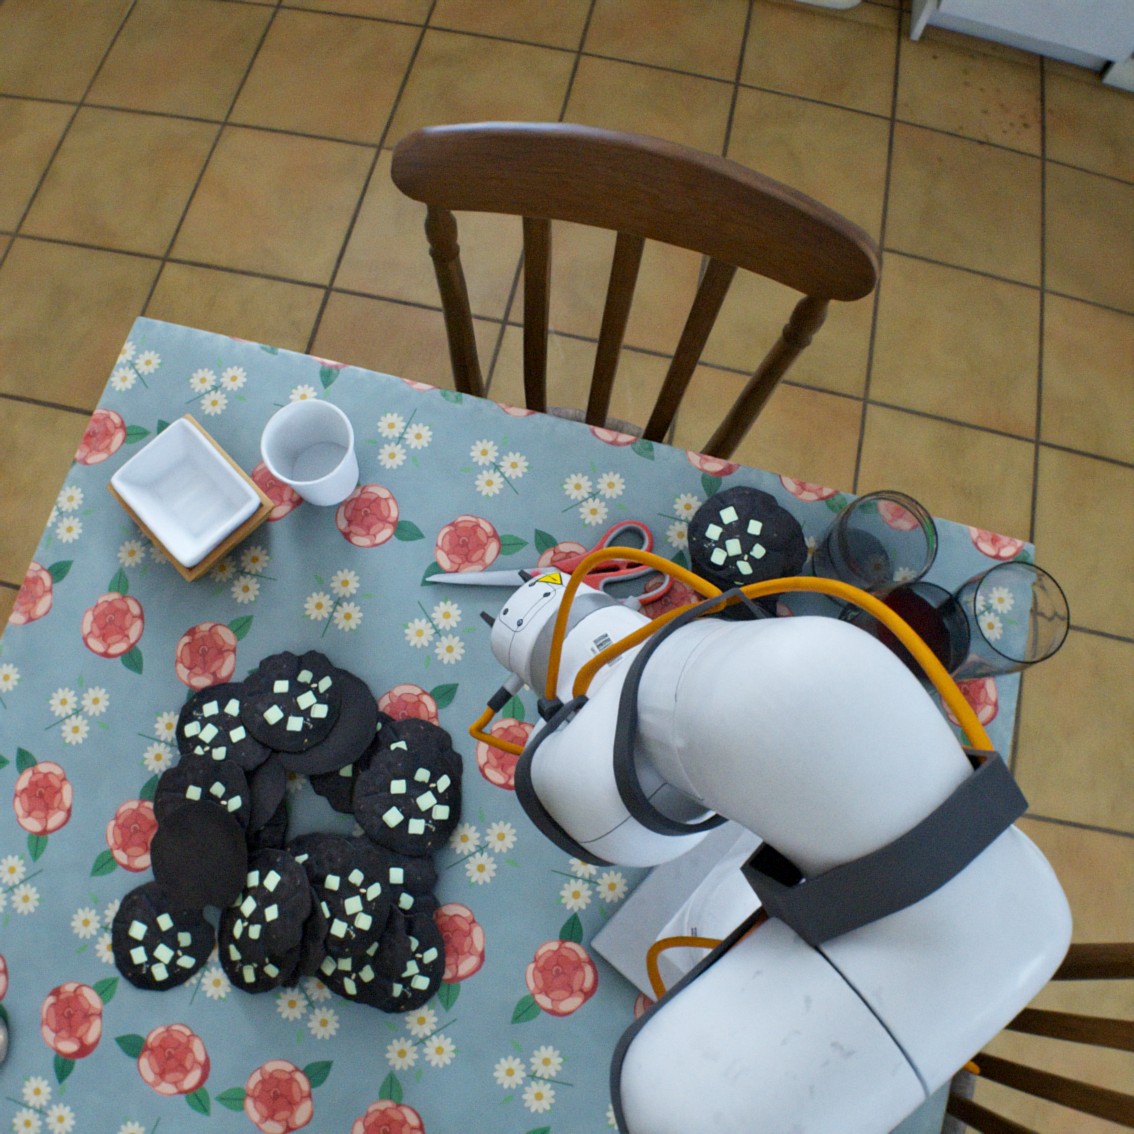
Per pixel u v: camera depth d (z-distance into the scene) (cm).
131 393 86.0
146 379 86.4
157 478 81.1
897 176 185.4
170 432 79.8
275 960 69.4
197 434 79.6
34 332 171.8
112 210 179.7
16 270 175.7
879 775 28.1
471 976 72.7
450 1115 69.7
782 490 84.5
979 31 195.8
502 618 60.2
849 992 27.9
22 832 74.8
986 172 186.6
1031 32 183.3
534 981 72.7
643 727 38.9
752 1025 28.1
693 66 192.1
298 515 82.9
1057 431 170.2
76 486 83.3
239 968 70.9
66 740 77.0
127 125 185.7
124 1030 70.7
